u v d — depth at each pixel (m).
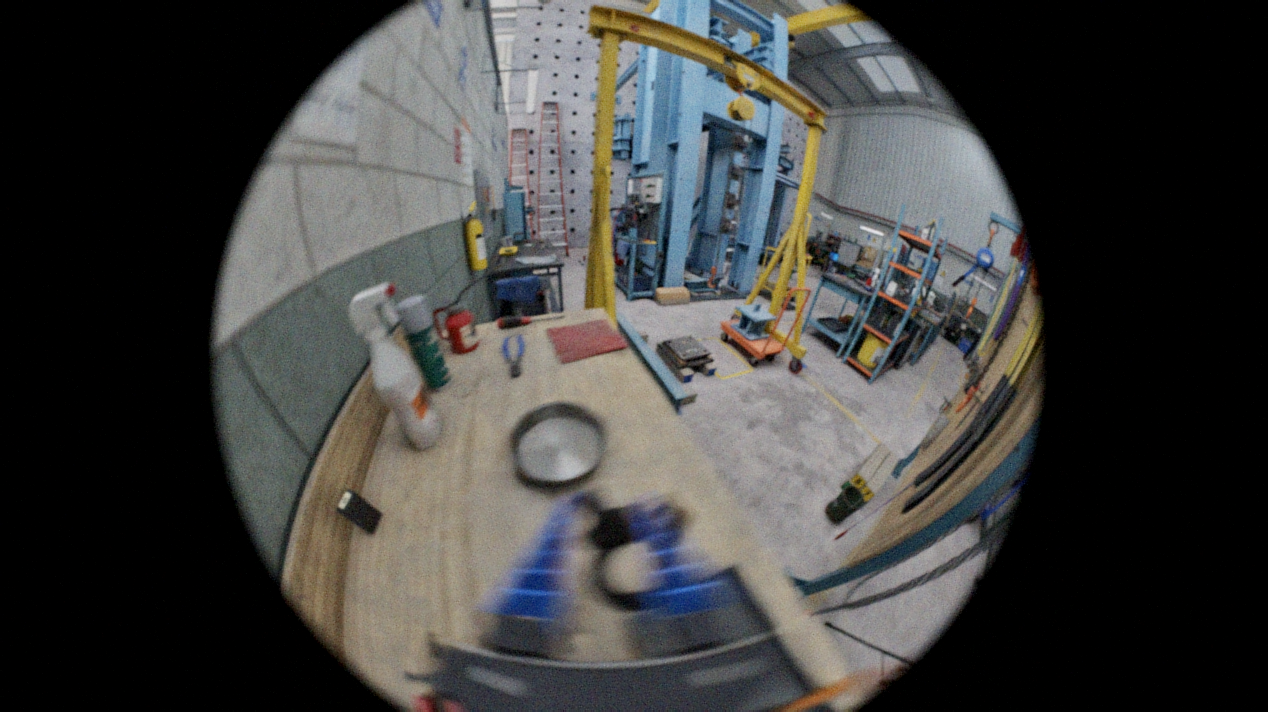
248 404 0.080
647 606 0.117
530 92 1.456
